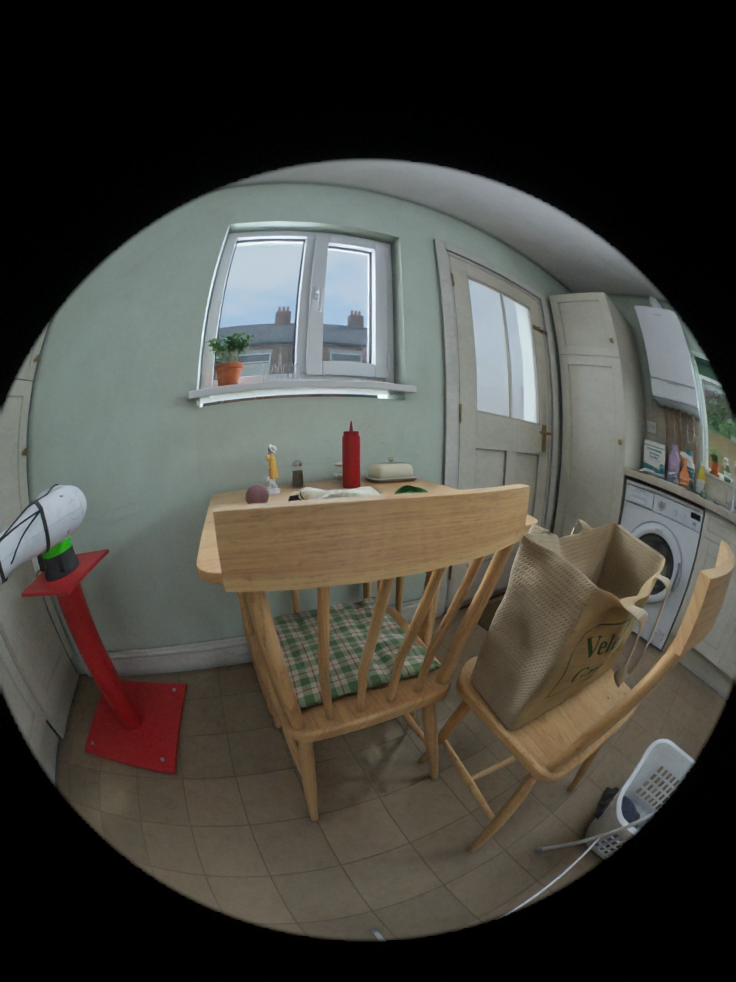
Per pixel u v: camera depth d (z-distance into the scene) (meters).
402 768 0.802
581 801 0.497
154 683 1.019
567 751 0.313
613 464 1.298
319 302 0.901
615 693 0.462
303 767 0.548
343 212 0.677
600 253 0.537
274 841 0.505
